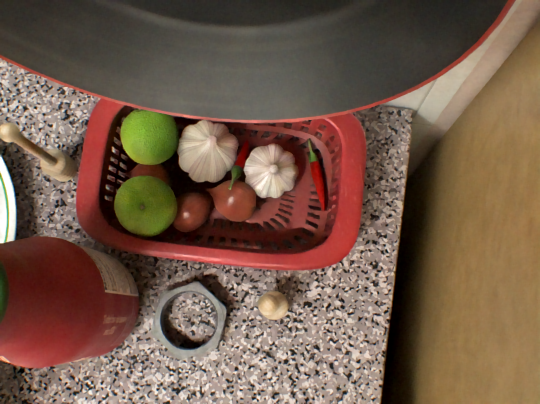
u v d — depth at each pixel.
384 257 0.489
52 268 0.351
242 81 0.328
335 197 0.473
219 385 0.478
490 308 0.360
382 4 0.282
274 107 0.323
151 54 0.330
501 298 0.343
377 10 0.284
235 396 0.476
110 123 0.466
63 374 0.485
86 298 0.376
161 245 0.447
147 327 0.488
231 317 0.486
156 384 0.480
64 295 0.353
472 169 0.446
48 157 0.471
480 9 0.231
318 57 0.309
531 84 0.343
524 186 0.331
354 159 0.451
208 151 0.466
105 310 0.401
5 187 0.491
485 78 0.455
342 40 0.300
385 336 0.479
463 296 0.422
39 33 0.311
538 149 0.318
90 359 0.486
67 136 0.519
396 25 0.277
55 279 0.348
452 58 0.252
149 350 0.485
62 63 0.319
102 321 0.400
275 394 0.475
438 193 0.554
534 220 0.309
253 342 0.482
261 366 0.479
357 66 0.296
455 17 0.246
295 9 0.304
